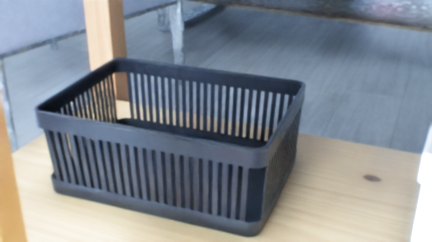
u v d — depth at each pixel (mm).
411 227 749
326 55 2117
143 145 714
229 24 2503
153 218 768
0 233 425
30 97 1757
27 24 1254
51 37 1325
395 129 1549
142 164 732
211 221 734
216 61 2058
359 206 794
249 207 785
